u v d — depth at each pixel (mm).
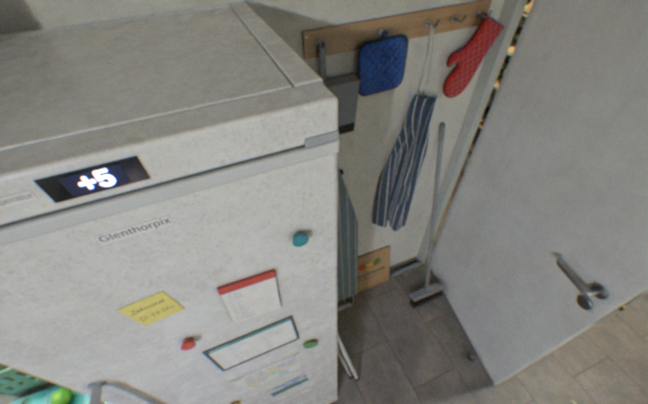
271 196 436
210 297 549
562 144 1049
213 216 420
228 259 495
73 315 449
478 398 1684
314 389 1302
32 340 452
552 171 1106
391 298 2129
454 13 1037
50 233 345
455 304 1992
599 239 980
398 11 978
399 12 981
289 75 417
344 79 1007
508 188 1338
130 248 403
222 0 785
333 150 419
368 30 965
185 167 353
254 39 540
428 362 1826
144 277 451
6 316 403
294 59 458
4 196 300
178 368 691
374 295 2151
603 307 1007
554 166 1094
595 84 910
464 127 1462
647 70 781
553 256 1167
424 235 2113
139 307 491
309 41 919
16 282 373
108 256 399
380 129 1295
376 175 1492
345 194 1397
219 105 367
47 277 385
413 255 2288
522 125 1202
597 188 958
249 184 406
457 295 1946
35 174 297
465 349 1868
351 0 902
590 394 1672
